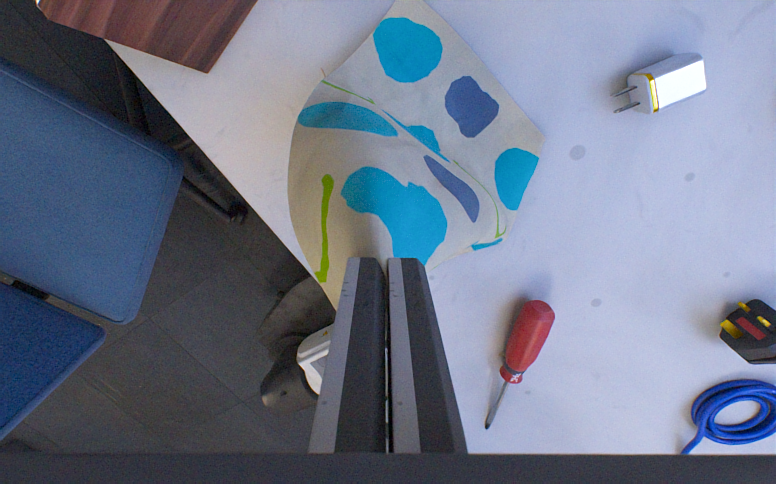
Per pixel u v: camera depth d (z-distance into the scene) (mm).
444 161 239
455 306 397
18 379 652
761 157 312
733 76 288
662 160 318
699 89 268
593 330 397
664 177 324
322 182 133
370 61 281
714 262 354
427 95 288
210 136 339
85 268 738
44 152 647
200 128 336
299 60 306
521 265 371
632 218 342
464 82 302
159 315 1383
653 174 324
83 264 735
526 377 431
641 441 461
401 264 89
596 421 452
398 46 285
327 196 124
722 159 315
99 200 679
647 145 314
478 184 254
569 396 439
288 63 308
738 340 356
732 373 407
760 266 352
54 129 621
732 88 292
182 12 257
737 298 368
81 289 764
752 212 332
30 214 703
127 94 953
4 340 683
